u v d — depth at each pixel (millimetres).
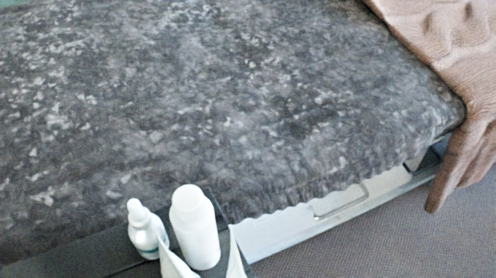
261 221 870
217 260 456
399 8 954
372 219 1298
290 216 919
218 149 674
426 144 776
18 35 786
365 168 728
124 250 464
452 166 904
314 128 731
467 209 1320
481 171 1059
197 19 910
